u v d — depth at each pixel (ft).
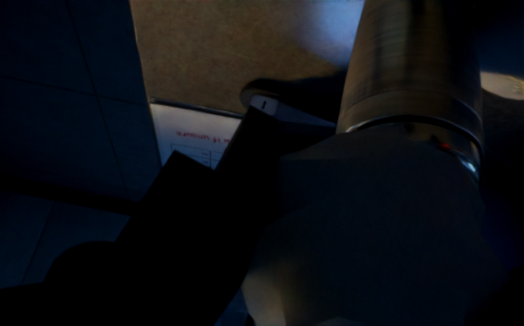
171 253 0.199
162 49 1.555
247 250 0.186
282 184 0.242
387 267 0.217
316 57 1.470
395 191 0.213
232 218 0.188
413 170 0.215
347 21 1.336
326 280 0.225
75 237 9.269
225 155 0.244
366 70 0.955
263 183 0.223
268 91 1.592
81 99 7.075
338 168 0.236
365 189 0.209
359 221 0.214
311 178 0.238
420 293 0.214
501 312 0.293
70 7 5.567
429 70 0.895
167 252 0.198
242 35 1.445
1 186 9.807
